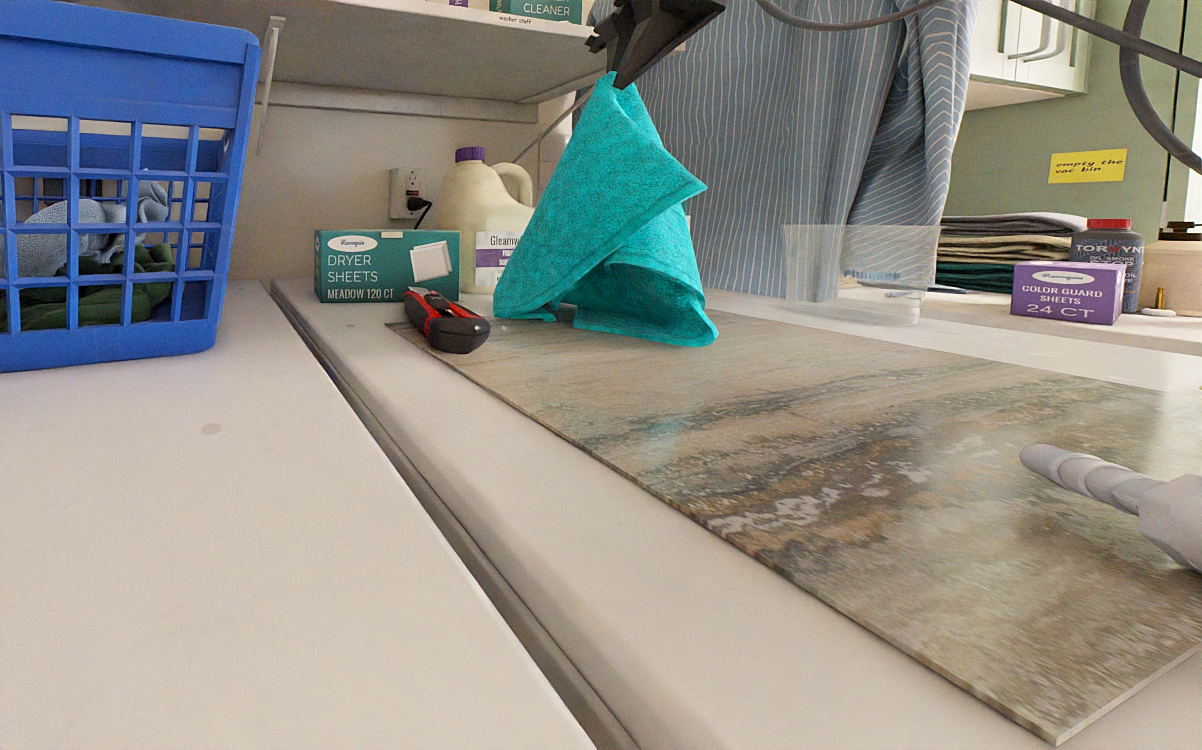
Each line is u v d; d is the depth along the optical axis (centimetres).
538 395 21.3
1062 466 12.7
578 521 12.8
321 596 10.2
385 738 7.4
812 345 29.7
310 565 11.2
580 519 12.9
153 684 8.3
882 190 48.3
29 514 13.1
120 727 7.6
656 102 72.0
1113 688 8.0
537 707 7.9
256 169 74.5
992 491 13.8
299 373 25.0
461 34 54.4
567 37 55.3
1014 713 7.6
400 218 78.4
